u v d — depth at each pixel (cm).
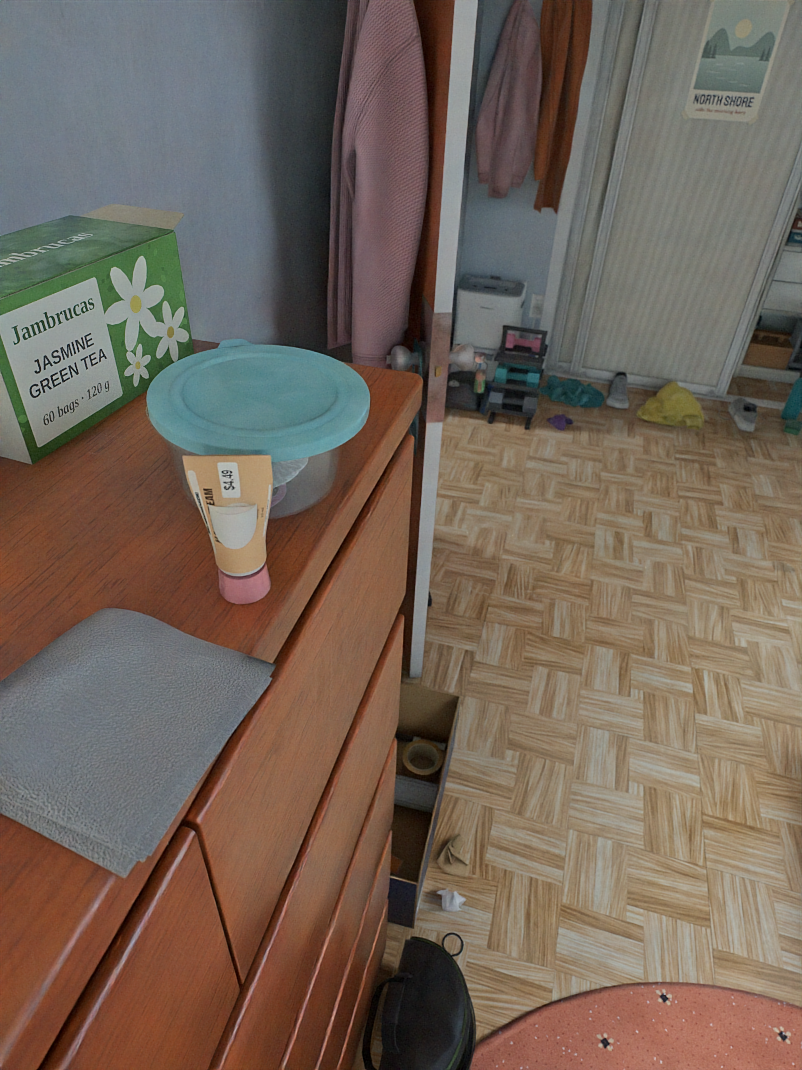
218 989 39.5
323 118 148.1
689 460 291.3
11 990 21.3
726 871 150.0
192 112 102.7
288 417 38.3
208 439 35.9
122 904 25.1
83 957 23.2
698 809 161.7
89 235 50.9
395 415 52.6
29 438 44.4
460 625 207.7
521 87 272.3
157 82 93.8
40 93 75.5
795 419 323.2
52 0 74.6
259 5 114.8
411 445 61.9
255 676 30.8
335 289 140.6
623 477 278.6
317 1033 75.0
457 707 159.5
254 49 115.9
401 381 57.4
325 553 40.9
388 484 56.2
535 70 270.6
